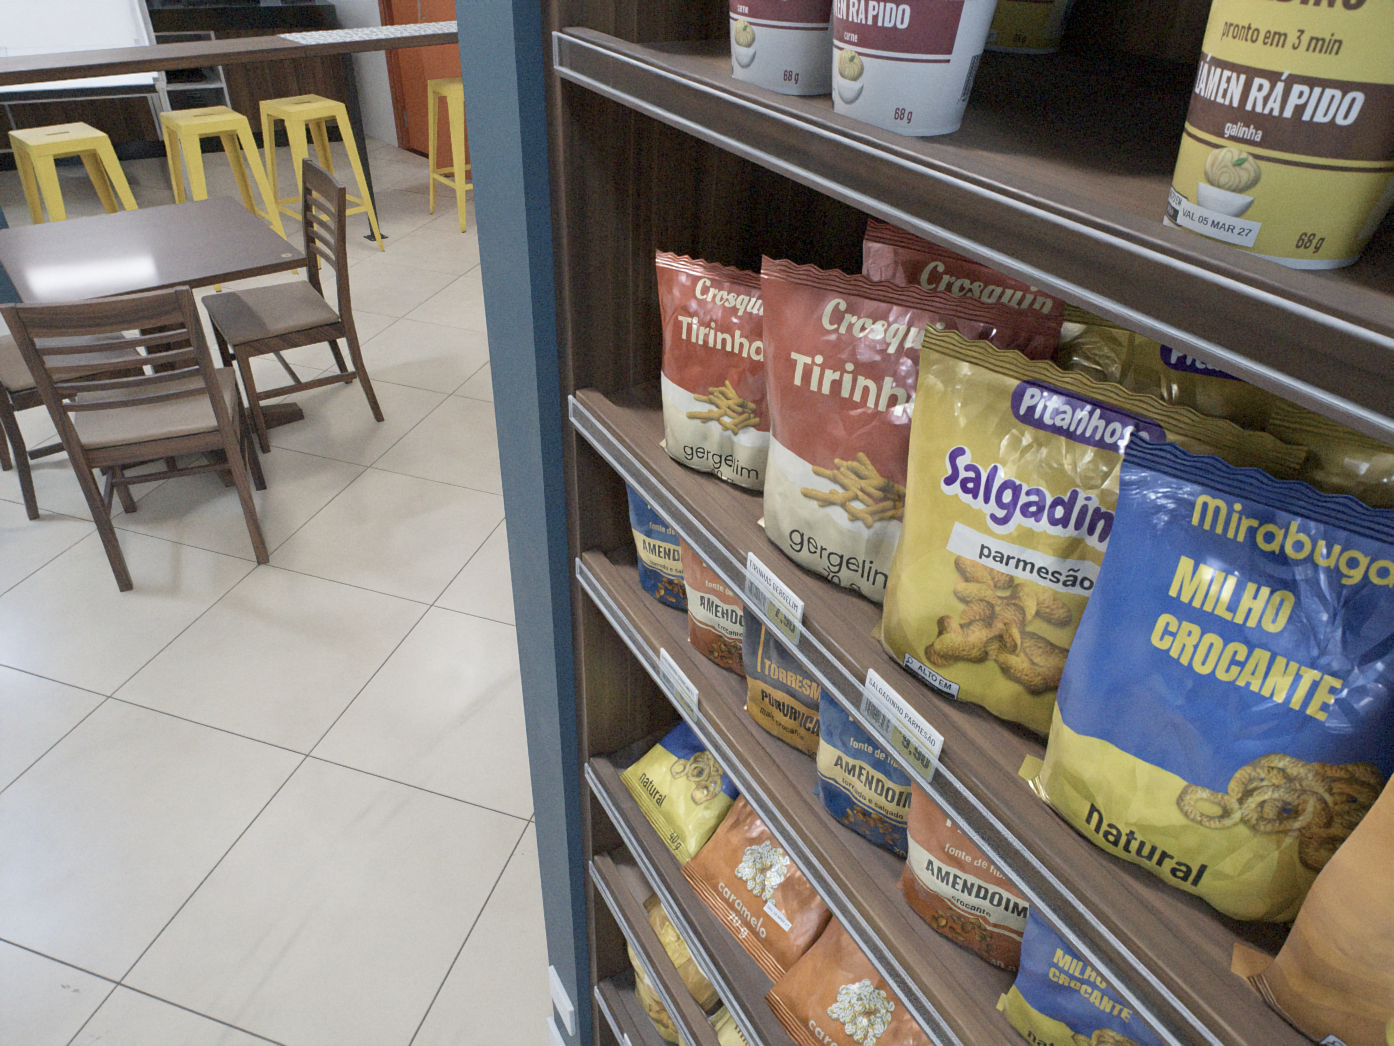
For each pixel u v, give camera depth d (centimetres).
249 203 484.3
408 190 605.2
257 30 631.5
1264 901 39.3
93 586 274.9
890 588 52.3
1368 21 26.9
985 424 44.1
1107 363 47.8
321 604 272.4
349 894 197.5
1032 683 47.3
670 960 106.4
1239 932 41.1
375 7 641.5
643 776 102.6
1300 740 35.4
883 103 44.7
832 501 56.2
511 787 221.8
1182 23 67.7
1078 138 46.7
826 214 82.6
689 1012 101.7
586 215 70.5
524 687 114.8
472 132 76.2
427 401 375.2
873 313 50.7
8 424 282.7
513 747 231.8
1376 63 27.5
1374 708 33.7
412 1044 173.3
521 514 94.8
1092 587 43.6
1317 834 36.8
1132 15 70.7
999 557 45.1
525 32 64.1
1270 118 29.5
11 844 204.0
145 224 314.3
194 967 183.4
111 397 275.2
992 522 44.7
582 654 96.7
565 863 122.3
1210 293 29.1
